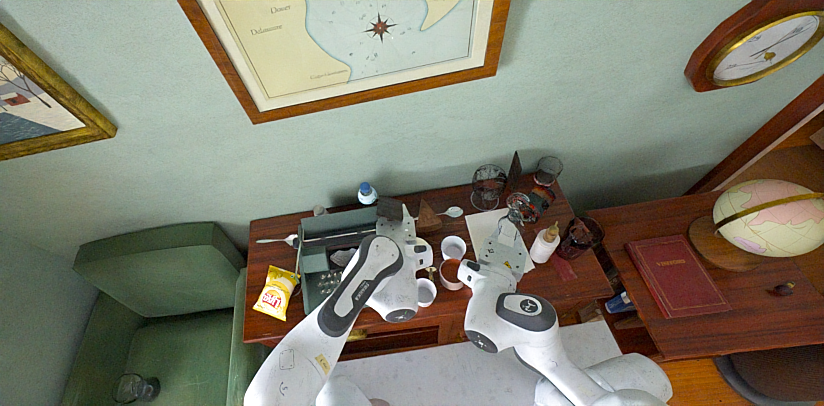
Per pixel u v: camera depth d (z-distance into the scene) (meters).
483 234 1.238
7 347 1.324
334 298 0.695
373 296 0.822
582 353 1.124
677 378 1.528
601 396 0.667
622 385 0.766
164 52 0.798
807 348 1.190
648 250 1.213
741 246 1.050
